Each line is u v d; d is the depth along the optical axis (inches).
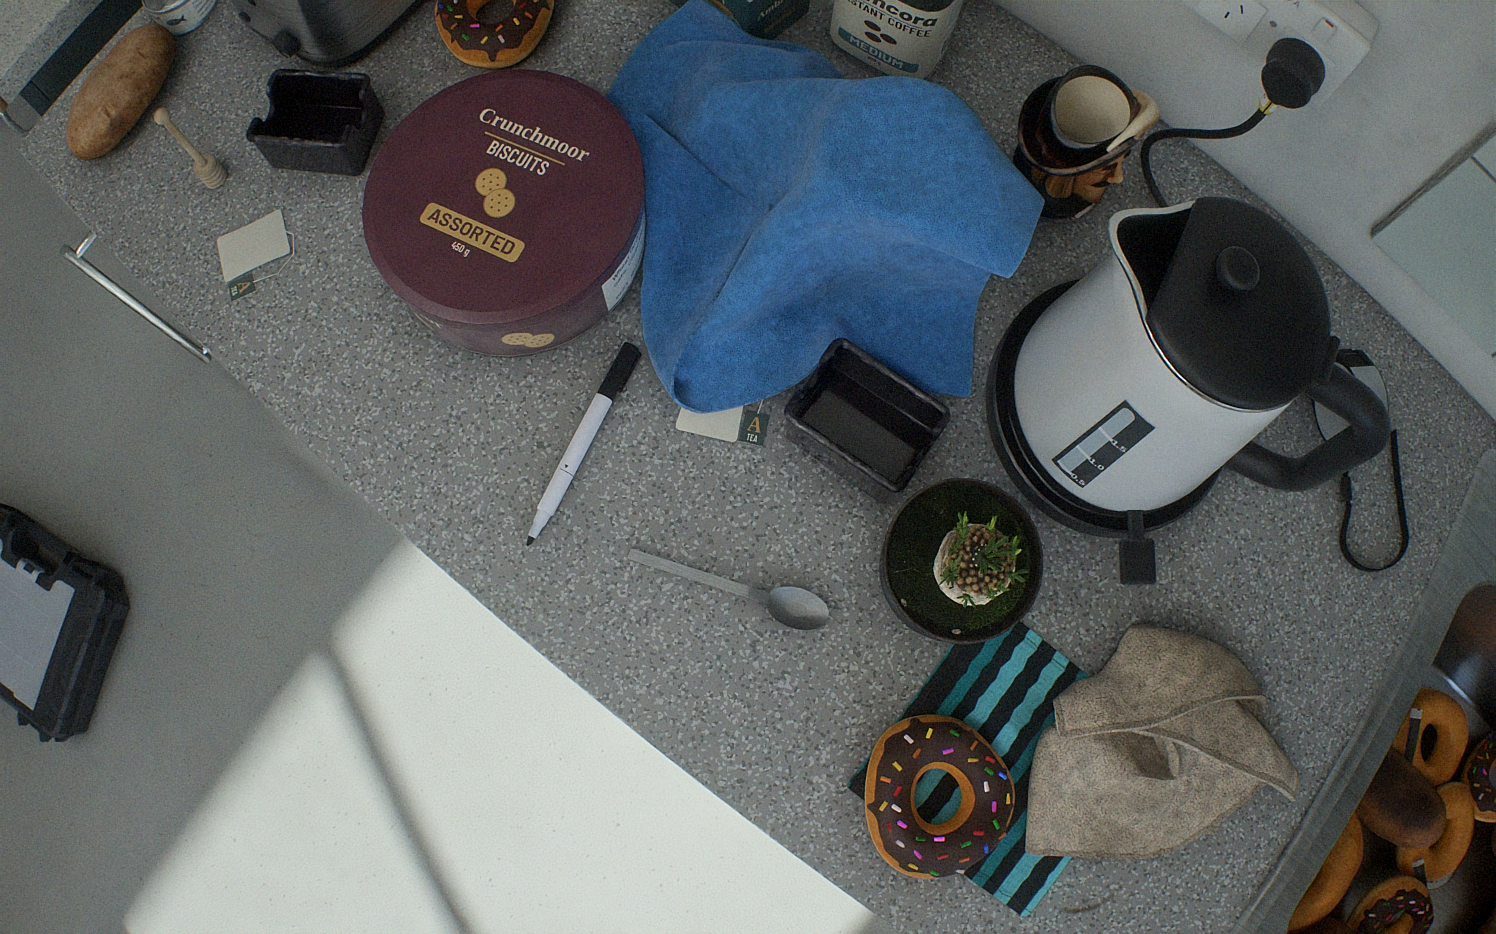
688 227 28.28
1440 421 27.80
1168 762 24.59
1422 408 27.89
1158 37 26.94
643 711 26.04
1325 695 26.04
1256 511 27.17
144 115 29.86
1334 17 20.15
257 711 60.25
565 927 57.79
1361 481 27.37
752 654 26.36
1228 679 24.73
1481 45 18.21
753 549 26.92
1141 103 25.20
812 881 58.50
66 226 67.52
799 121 25.62
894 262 26.00
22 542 59.69
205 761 59.48
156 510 62.90
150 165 29.42
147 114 29.86
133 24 30.76
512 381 27.83
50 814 58.28
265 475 63.44
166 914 57.17
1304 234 29.09
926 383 27.77
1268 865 25.03
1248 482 27.35
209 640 61.14
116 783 58.96
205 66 30.22
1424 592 26.63
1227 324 19.01
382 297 28.35
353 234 28.78
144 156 29.50
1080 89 25.92
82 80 30.29
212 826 58.59
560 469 26.86
